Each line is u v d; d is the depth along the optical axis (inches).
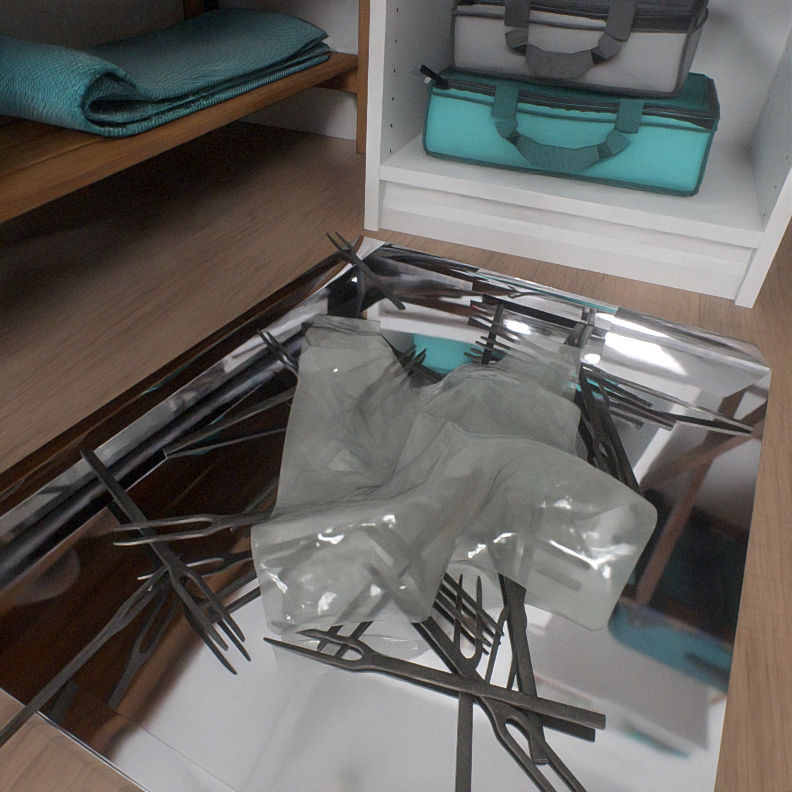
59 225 33.77
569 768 13.80
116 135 25.96
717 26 36.59
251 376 24.19
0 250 31.22
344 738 14.04
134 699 14.47
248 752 13.72
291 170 42.13
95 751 12.69
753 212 30.59
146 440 21.14
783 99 32.34
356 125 47.30
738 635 16.63
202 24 37.87
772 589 17.83
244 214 36.14
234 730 14.06
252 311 26.06
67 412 22.13
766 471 21.62
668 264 31.34
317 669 15.25
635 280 32.23
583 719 14.21
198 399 22.95
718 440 22.67
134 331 26.28
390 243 31.82
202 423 21.95
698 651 16.15
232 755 13.65
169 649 15.46
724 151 38.23
